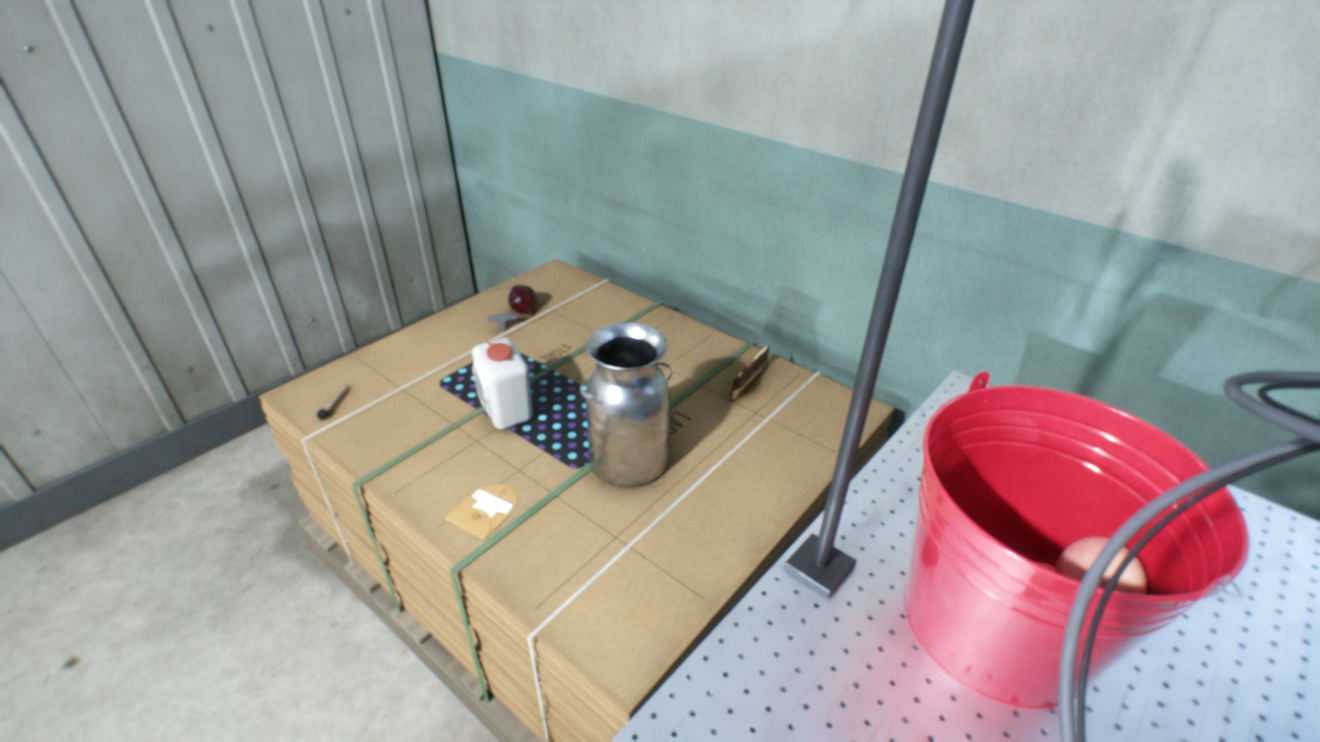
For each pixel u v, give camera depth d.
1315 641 0.708
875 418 1.559
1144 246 1.198
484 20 2.040
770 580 0.754
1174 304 1.208
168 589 1.770
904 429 0.967
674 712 0.633
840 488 0.680
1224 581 0.485
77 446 1.899
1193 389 1.250
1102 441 0.679
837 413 1.570
